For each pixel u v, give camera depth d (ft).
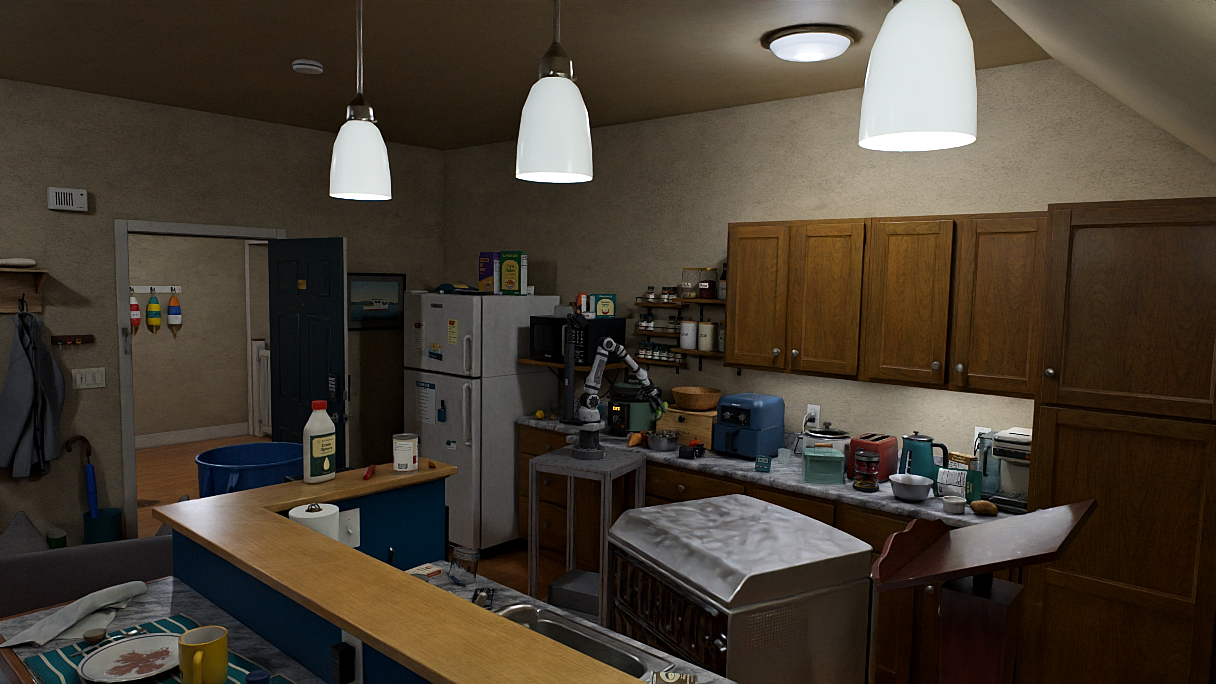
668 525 8.966
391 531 7.784
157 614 5.886
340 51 11.309
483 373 16.049
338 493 7.187
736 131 14.393
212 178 16.012
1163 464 8.649
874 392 12.922
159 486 21.635
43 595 9.957
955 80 2.864
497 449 16.486
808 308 12.477
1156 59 5.043
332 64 12.026
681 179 15.272
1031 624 9.610
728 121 14.495
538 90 4.254
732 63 11.523
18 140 13.578
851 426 13.221
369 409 19.132
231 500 6.822
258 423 28.289
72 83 13.616
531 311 16.920
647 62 11.561
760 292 13.040
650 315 15.777
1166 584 8.691
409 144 19.330
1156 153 10.221
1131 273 8.750
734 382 14.717
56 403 14.109
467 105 14.745
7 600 9.787
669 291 15.614
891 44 2.940
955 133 3.154
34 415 13.619
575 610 12.975
